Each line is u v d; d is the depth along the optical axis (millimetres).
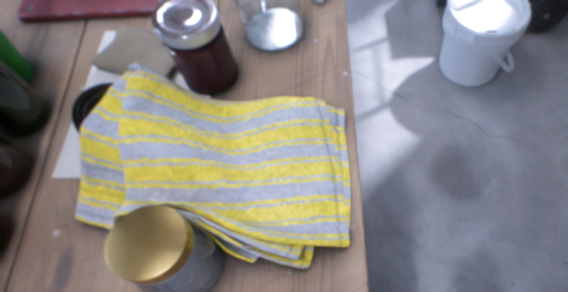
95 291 386
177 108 417
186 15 410
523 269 1210
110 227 401
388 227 1271
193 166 392
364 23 1654
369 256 1231
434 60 1565
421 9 1686
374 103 1479
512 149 1389
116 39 501
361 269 393
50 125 470
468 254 1231
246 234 368
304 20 539
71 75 505
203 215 365
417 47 1595
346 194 425
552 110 1458
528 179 1339
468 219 1280
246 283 388
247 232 367
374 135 1419
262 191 403
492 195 1315
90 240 408
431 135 1417
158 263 307
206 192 400
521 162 1367
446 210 1294
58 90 492
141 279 302
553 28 1632
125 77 397
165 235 316
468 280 1197
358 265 395
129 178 395
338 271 392
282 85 492
